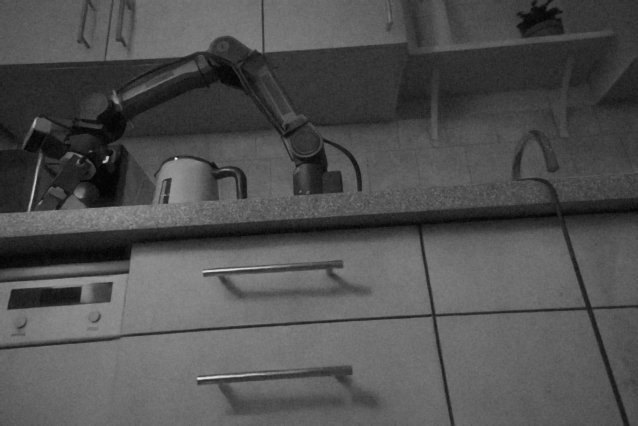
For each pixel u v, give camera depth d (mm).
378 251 713
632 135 1443
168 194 944
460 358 647
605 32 1347
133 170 1075
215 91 1328
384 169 1429
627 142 1434
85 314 716
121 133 965
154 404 638
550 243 709
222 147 1481
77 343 704
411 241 718
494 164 1421
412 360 648
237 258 717
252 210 704
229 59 903
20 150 1031
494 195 700
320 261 667
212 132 1508
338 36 1217
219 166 1453
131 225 701
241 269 663
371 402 629
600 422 613
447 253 708
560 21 1484
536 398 625
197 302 691
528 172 1406
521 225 722
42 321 714
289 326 672
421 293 685
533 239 713
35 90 1298
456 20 1661
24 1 1296
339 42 1209
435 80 1414
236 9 1266
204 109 1398
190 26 1247
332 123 1496
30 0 1297
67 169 841
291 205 705
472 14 1669
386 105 1426
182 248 727
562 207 709
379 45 1205
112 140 955
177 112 1405
